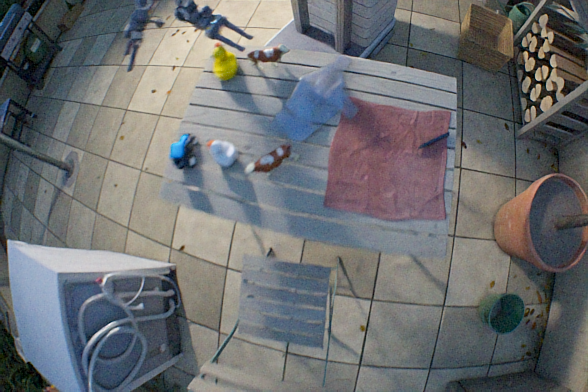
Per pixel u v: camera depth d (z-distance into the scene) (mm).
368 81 841
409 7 1906
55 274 408
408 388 1144
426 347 1231
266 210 704
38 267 392
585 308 1014
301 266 903
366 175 750
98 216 1254
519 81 1667
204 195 699
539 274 1375
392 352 1215
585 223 863
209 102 784
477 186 1521
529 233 1019
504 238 1289
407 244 705
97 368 427
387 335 1244
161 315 967
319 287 885
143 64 1617
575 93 1048
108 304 639
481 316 1188
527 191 1138
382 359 1199
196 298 1209
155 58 1639
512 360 1205
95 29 1735
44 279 387
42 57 1380
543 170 1587
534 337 1252
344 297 1294
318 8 1361
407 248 702
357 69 851
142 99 1530
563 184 1152
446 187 759
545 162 1606
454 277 1359
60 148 1342
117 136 1434
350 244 695
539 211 1098
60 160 1195
